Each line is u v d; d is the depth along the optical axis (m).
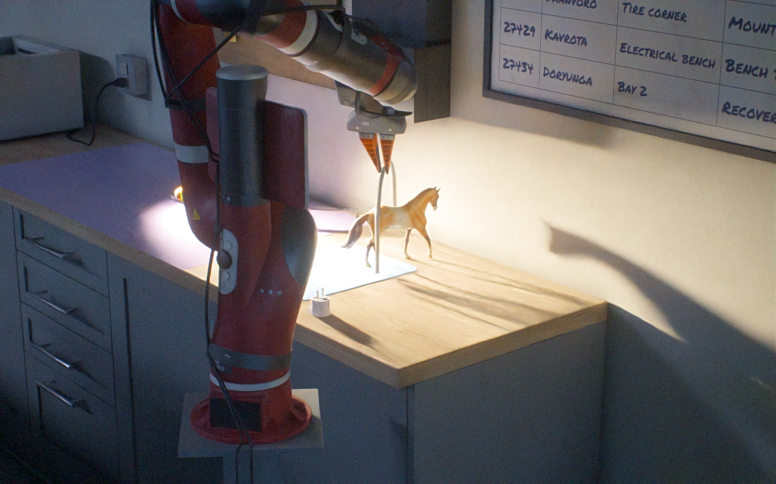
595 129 2.724
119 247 3.153
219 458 3.086
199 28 2.361
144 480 3.389
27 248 3.630
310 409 2.432
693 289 2.614
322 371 2.697
